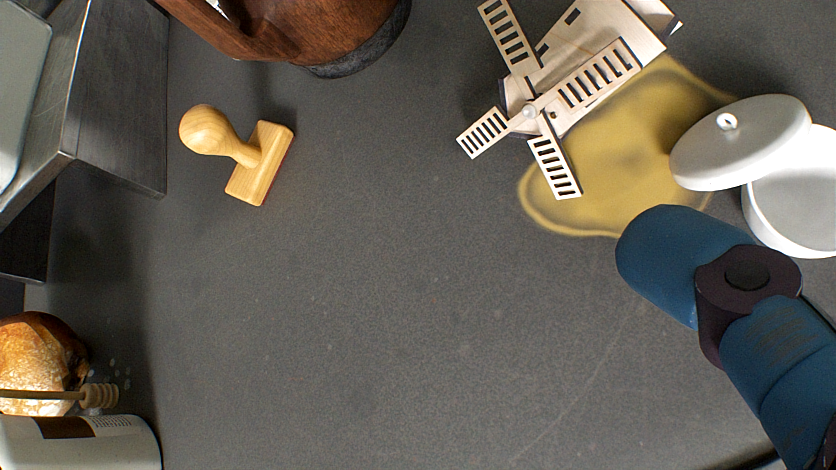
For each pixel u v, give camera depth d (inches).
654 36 5.67
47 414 11.57
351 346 9.46
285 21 9.38
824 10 7.19
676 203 7.56
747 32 7.86
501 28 10.38
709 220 2.80
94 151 11.79
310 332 10.01
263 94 13.41
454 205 9.46
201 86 15.12
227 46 8.82
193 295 12.02
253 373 10.33
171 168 14.35
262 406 9.94
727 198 7.24
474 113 9.96
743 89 7.62
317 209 11.04
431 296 9.04
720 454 6.15
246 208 12.15
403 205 10.00
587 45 6.41
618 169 8.18
